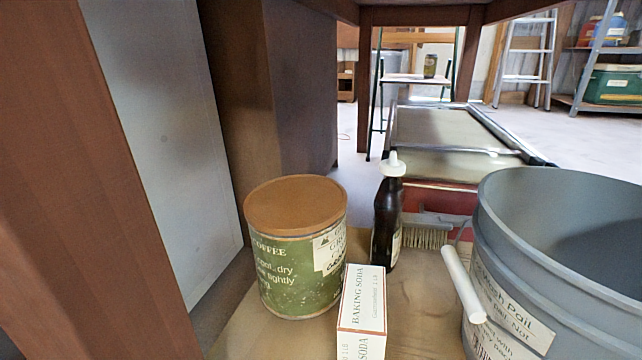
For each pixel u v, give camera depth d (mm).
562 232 375
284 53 638
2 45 108
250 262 750
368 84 1380
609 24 2184
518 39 2758
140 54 416
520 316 236
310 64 825
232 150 674
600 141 1781
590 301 185
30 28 115
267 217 346
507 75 2750
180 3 482
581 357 203
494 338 274
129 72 402
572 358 209
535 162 520
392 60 2600
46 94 122
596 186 341
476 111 930
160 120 461
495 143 672
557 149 1630
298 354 347
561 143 1736
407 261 501
